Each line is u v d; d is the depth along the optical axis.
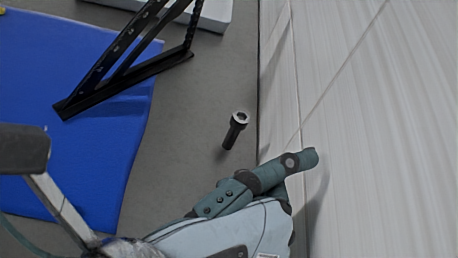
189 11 0.539
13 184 0.321
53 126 0.370
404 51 0.200
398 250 0.170
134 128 0.396
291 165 0.236
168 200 0.365
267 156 0.402
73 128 0.375
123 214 0.343
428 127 0.169
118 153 0.374
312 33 0.348
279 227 0.213
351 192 0.225
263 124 0.443
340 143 0.253
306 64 0.347
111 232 0.326
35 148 0.147
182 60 0.472
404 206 0.174
